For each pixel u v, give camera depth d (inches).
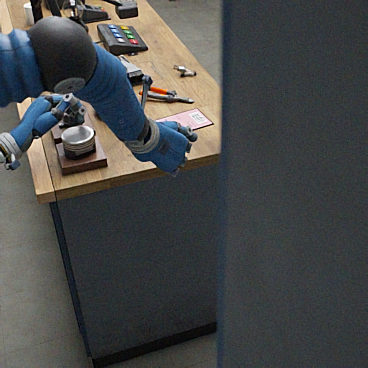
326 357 11.32
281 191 11.60
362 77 7.95
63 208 61.76
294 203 11.12
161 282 74.61
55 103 59.68
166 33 92.05
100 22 96.85
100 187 60.81
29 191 116.27
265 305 14.20
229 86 13.12
